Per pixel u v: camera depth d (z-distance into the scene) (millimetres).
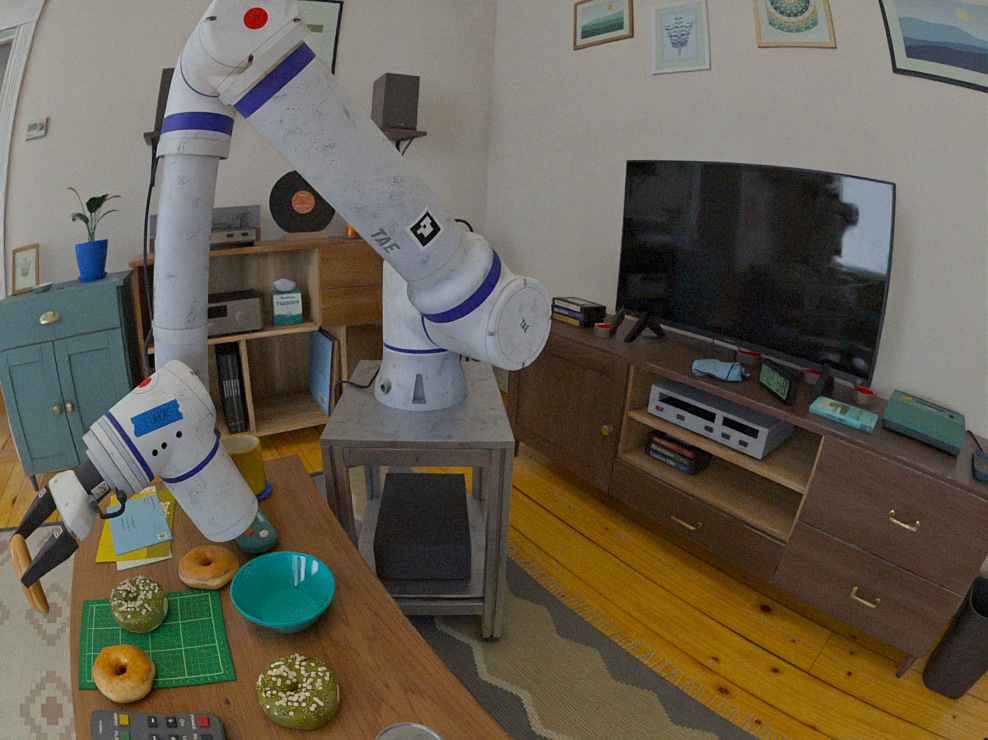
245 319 1589
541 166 2152
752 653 917
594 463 1518
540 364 1667
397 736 285
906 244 967
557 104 1993
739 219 1199
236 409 1678
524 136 2209
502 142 2349
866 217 891
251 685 403
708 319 1341
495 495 873
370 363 1213
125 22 1124
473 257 715
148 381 463
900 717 546
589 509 1579
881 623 735
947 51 614
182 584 529
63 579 840
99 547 536
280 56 406
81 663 317
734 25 1224
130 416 422
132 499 682
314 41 1717
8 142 934
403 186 595
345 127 510
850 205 921
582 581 1231
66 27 913
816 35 989
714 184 1240
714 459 1409
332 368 1884
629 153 1741
